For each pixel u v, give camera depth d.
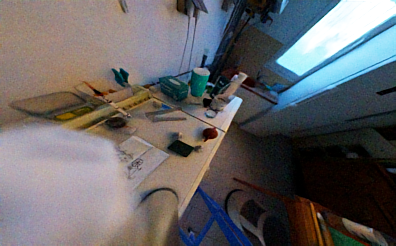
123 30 0.278
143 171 0.281
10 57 0.178
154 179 0.287
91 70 0.282
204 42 0.650
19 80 0.201
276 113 1.097
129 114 0.378
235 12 0.650
